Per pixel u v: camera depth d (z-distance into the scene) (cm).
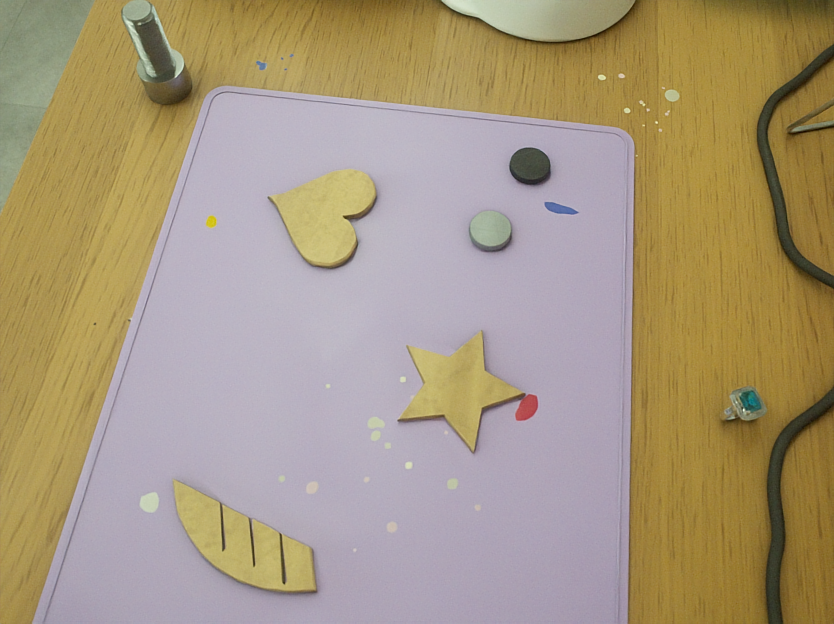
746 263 44.1
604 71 50.5
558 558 36.8
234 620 35.6
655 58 51.0
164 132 48.3
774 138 48.1
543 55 51.1
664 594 36.3
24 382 41.0
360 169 46.8
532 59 50.9
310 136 47.9
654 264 44.1
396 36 51.8
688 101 49.4
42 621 35.6
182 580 36.4
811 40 51.7
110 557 36.9
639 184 46.5
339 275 43.6
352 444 39.3
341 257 43.6
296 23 52.3
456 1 52.3
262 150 47.4
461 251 44.3
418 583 36.4
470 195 46.0
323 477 38.6
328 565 36.7
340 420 39.9
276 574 36.1
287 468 38.8
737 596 36.3
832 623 35.7
